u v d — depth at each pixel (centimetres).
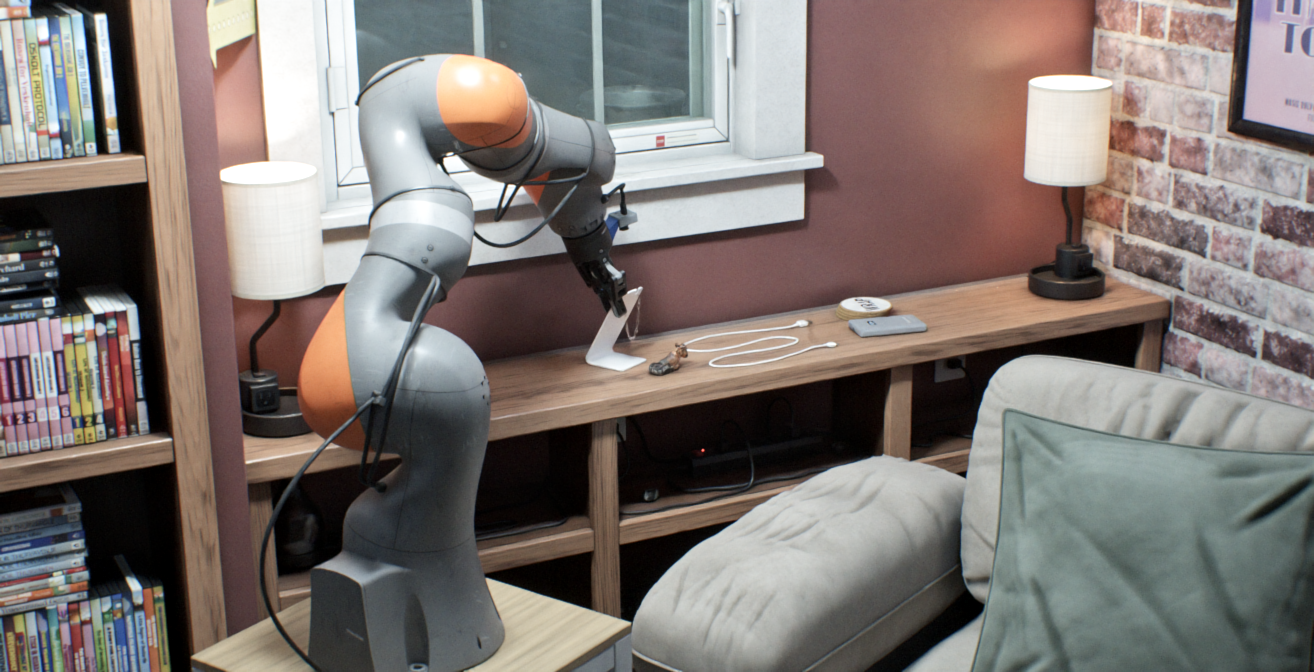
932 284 355.9
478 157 267.5
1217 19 326.8
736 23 327.9
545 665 244.3
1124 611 253.4
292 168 286.5
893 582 283.0
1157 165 346.6
